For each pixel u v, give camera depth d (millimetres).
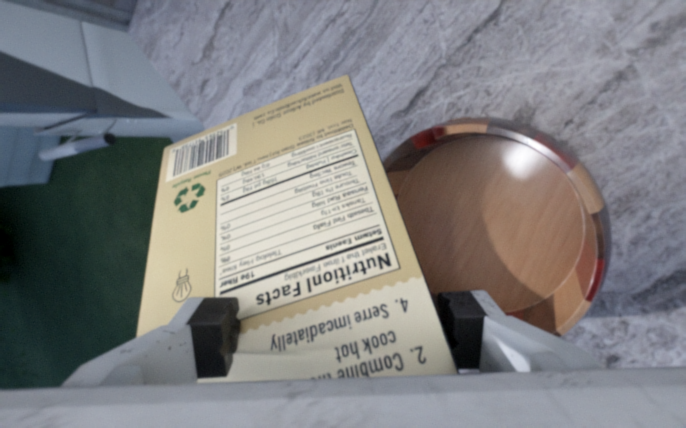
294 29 386
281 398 60
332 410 58
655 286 268
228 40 433
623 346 284
